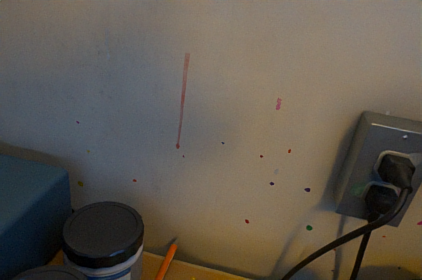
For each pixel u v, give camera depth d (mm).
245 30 357
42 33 405
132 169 473
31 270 327
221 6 351
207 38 369
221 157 435
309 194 434
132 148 456
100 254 355
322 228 454
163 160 455
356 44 342
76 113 448
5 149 503
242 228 482
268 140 410
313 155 407
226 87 390
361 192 369
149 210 501
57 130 468
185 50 380
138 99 420
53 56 417
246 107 397
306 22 342
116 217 409
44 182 401
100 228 389
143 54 392
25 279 319
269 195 447
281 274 507
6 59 432
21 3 393
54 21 395
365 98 364
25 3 392
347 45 344
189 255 528
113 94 424
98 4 376
